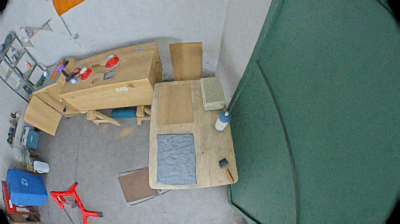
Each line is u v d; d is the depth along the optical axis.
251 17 0.593
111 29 0.966
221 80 1.504
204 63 1.621
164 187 0.663
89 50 1.100
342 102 0.174
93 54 1.172
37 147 1.203
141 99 1.114
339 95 0.182
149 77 0.918
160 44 1.279
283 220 0.333
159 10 0.913
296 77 0.337
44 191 0.813
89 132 1.480
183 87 0.981
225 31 1.112
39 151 1.153
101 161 1.313
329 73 0.204
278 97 0.452
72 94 0.862
